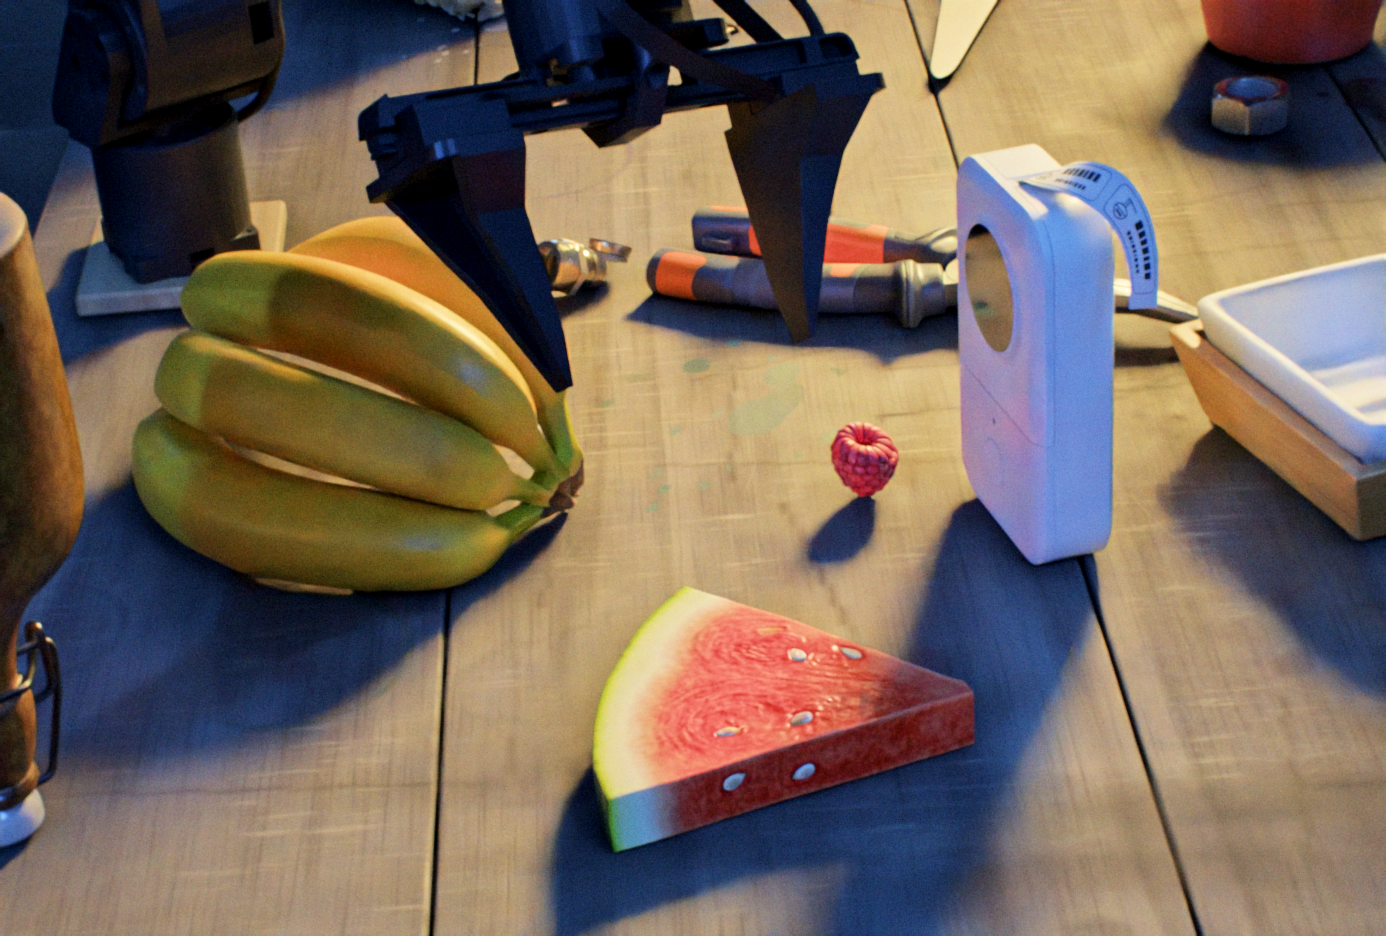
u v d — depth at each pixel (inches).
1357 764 34.31
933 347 44.27
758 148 36.82
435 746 35.85
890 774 34.70
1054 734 35.21
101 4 44.69
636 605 38.36
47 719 36.88
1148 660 36.49
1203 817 33.53
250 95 55.07
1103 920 32.07
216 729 36.45
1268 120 50.07
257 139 53.15
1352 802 33.61
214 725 36.53
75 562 40.26
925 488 40.57
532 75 34.86
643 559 39.37
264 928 32.88
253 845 34.27
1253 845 33.08
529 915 32.78
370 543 38.14
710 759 33.80
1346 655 36.32
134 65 44.43
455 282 39.69
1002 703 35.85
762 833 33.84
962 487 40.53
